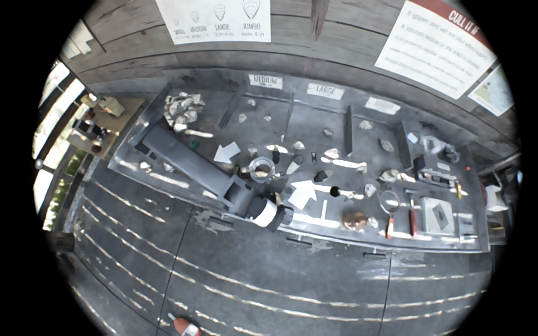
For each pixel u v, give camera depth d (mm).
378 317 960
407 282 1079
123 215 1370
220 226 1375
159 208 1432
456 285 956
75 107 1160
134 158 695
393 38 445
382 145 721
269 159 637
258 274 1192
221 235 1339
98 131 917
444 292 954
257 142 729
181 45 685
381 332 884
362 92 686
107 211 1374
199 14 520
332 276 1173
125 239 1253
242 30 582
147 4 450
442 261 1117
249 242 1317
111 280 1025
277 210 320
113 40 628
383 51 508
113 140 938
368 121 774
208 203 598
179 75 842
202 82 874
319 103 836
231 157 693
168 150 240
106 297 921
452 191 600
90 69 881
